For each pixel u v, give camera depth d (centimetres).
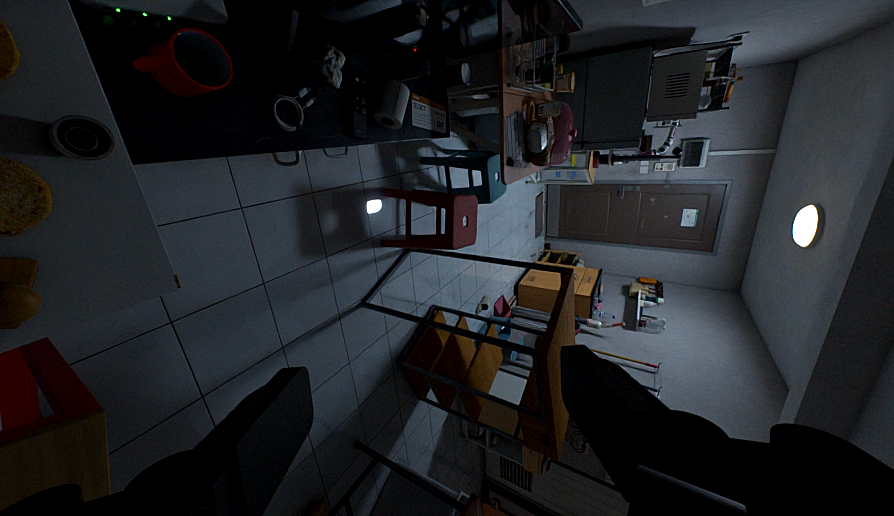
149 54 47.7
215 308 109.9
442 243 158.8
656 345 306.6
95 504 5.9
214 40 48.0
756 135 334.1
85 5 42.3
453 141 231.4
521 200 376.5
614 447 7.5
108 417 89.7
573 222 461.1
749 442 6.3
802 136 276.4
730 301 368.2
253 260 119.1
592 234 452.6
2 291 23.8
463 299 273.5
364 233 166.0
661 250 413.0
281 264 128.8
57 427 37.3
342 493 173.1
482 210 286.7
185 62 52.4
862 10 158.2
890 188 141.4
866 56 204.3
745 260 372.1
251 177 115.3
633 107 192.2
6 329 28.4
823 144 241.5
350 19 67.7
